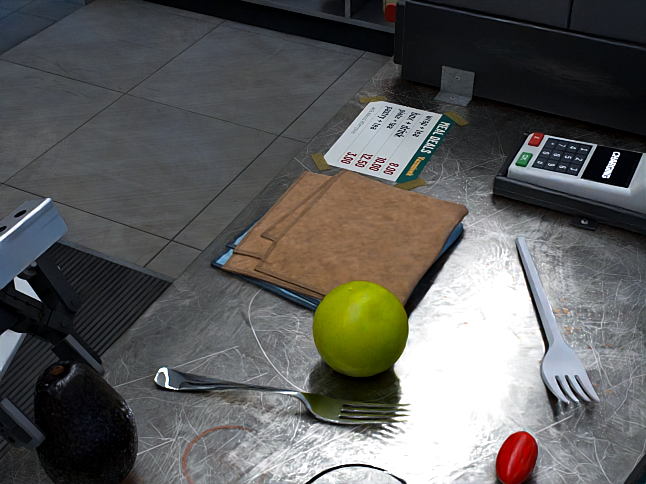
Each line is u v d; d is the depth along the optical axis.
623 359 0.748
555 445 0.679
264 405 0.710
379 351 0.690
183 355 0.753
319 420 0.698
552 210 0.908
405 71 1.102
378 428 0.692
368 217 0.868
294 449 0.677
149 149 2.655
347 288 0.707
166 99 2.882
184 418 0.700
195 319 0.786
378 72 1.133
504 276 0.830
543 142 0.948
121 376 0.735
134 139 2.698
